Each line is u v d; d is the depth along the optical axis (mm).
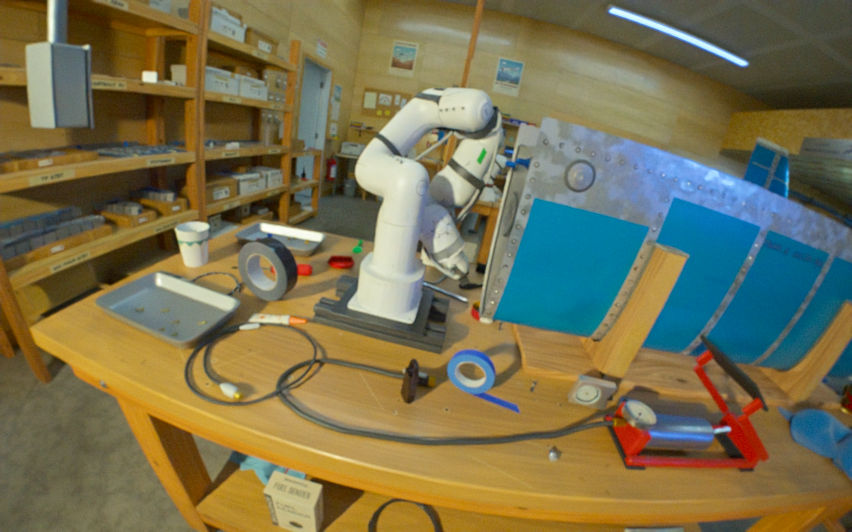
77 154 1020
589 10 3643
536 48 4593
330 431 364
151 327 446
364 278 548
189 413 345
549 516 391
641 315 471
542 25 4437
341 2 3779
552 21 4329
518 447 388
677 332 532
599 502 323
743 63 3218
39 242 945
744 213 421
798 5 1809
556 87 4789
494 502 337
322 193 5014
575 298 526
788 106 3881
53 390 954
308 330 544
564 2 3634
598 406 473
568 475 353
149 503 752
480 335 634
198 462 666
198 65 1509
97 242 1187
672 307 508
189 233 616
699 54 3691
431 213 581
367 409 410
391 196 494
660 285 448
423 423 405
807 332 487
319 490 640
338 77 4451
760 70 3299
